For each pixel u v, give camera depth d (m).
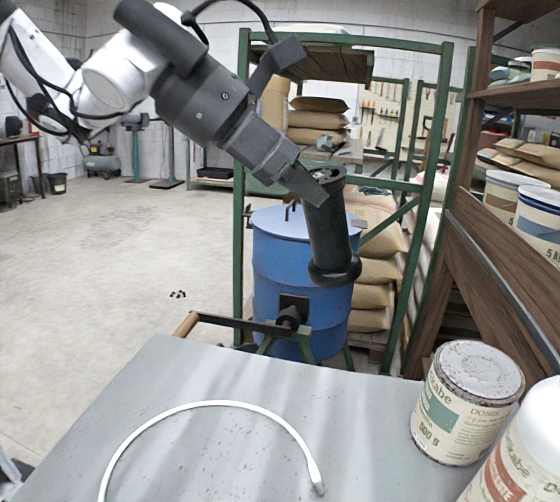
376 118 4.393
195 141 0.357
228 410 0.416
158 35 0.271
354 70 1.605
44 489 0.267
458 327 1.574
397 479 0.331
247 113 0.348
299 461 0.353
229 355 0.518
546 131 3.945
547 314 0.500
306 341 0.843
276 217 0.963
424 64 4.021
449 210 1.210
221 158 5.084
